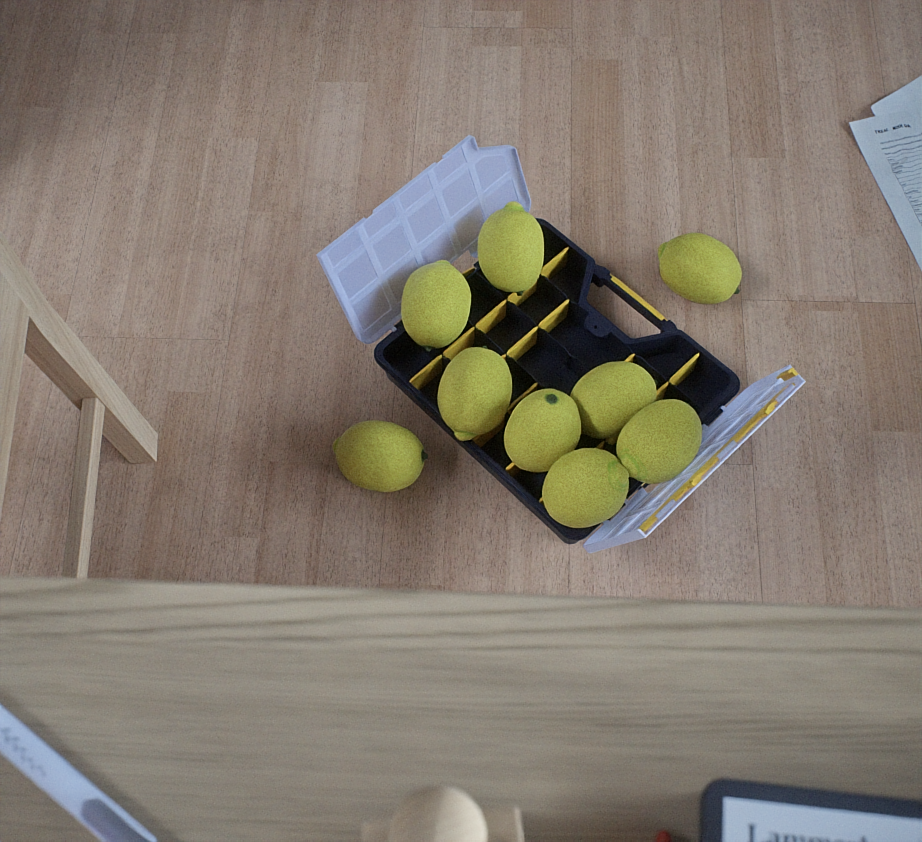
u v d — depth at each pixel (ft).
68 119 4.838
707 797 1.210
